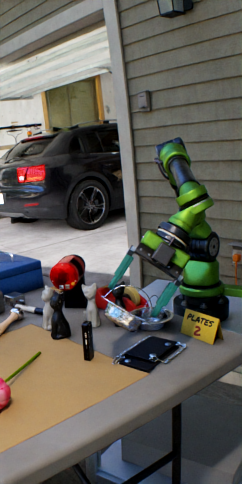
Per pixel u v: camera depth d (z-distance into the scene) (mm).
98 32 3617
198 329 963
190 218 773
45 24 3177
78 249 5220
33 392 859
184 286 1243
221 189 2366
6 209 6432
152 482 1326
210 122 2295
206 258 1180
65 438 704
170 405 789
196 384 818
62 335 1076
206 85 2237
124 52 2660
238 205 2302
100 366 918
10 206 6297
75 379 883
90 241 5554
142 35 2482
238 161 2218
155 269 3014
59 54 4257
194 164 2484
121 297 1085
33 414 785
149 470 1065
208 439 1327
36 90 7288
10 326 1210
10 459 674
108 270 4207
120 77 2720
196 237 1173
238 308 1276
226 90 2134
